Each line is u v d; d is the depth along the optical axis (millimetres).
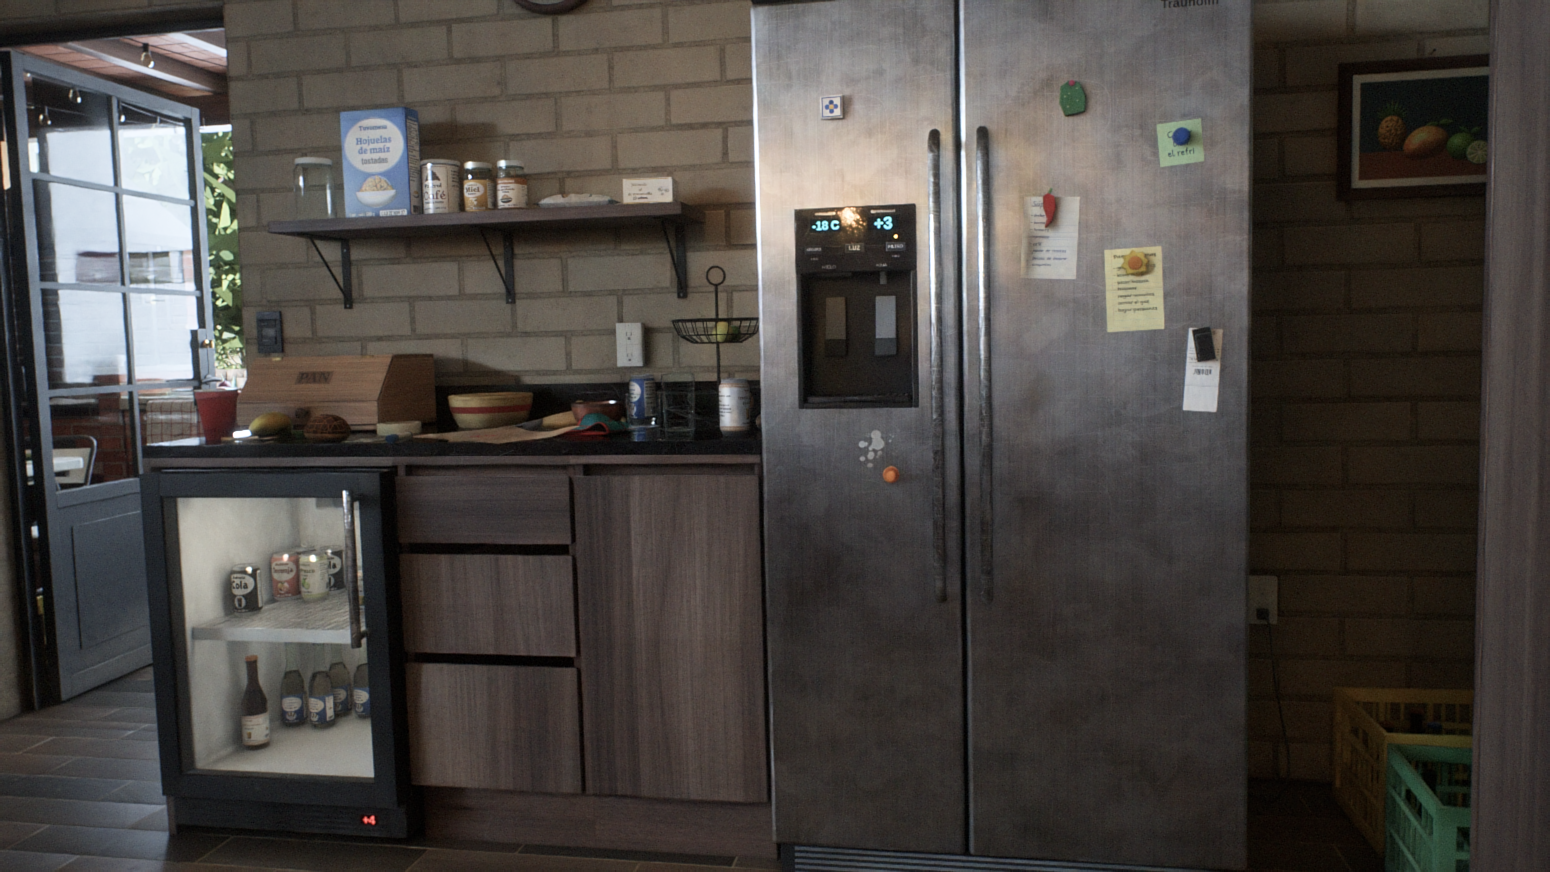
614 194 2913
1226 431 2012
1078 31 2001
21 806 2777
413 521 2415
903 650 2153
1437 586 2632
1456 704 2567
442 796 2524
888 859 2233
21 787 2898
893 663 2158
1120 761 2095
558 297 2965
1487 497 1617
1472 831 1674
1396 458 2625
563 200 2788
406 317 3048
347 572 2337
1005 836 2147
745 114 2835
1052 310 2049
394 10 2983
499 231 2896
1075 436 2061
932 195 2011
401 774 2449
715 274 2883
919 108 2062
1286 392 2657
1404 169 2561
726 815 2405
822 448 2148
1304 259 2624
